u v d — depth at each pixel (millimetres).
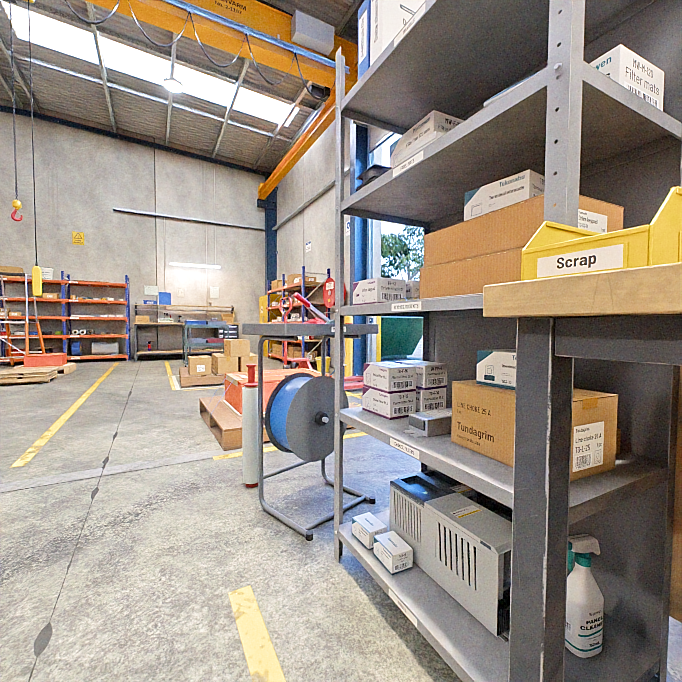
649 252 298
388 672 862
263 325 1430
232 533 1434
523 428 379
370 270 5749
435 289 893
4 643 936
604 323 313
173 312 9100
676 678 850
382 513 1367
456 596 931
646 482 716
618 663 763
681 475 769
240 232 9817
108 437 2644
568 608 791
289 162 7615
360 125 5559
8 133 7485
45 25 5546
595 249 333
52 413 3348
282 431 1551
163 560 1268
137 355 8711
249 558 1281
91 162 8175
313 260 7809
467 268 803
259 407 1611
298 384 1619
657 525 801
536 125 736
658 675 804
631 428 844
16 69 6348
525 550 380
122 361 8071
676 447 771
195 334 9368
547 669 369
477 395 836
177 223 9067
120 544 1359
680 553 772
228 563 1253
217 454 2306
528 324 373
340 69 1187
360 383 4634
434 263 911
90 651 914
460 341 1311
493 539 857
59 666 874
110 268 8425
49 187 7836
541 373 361
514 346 1115
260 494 1627
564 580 378
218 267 9239
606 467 735
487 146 822
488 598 841
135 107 7568
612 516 882
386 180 968
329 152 7027
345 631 977
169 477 1957
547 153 571
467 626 855
